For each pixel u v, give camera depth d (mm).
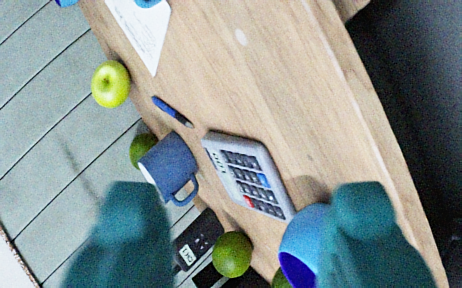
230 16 352
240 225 708
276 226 559
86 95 843
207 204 823
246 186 507
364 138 293
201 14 393
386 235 94
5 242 738
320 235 348
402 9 1050
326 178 373
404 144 1246
